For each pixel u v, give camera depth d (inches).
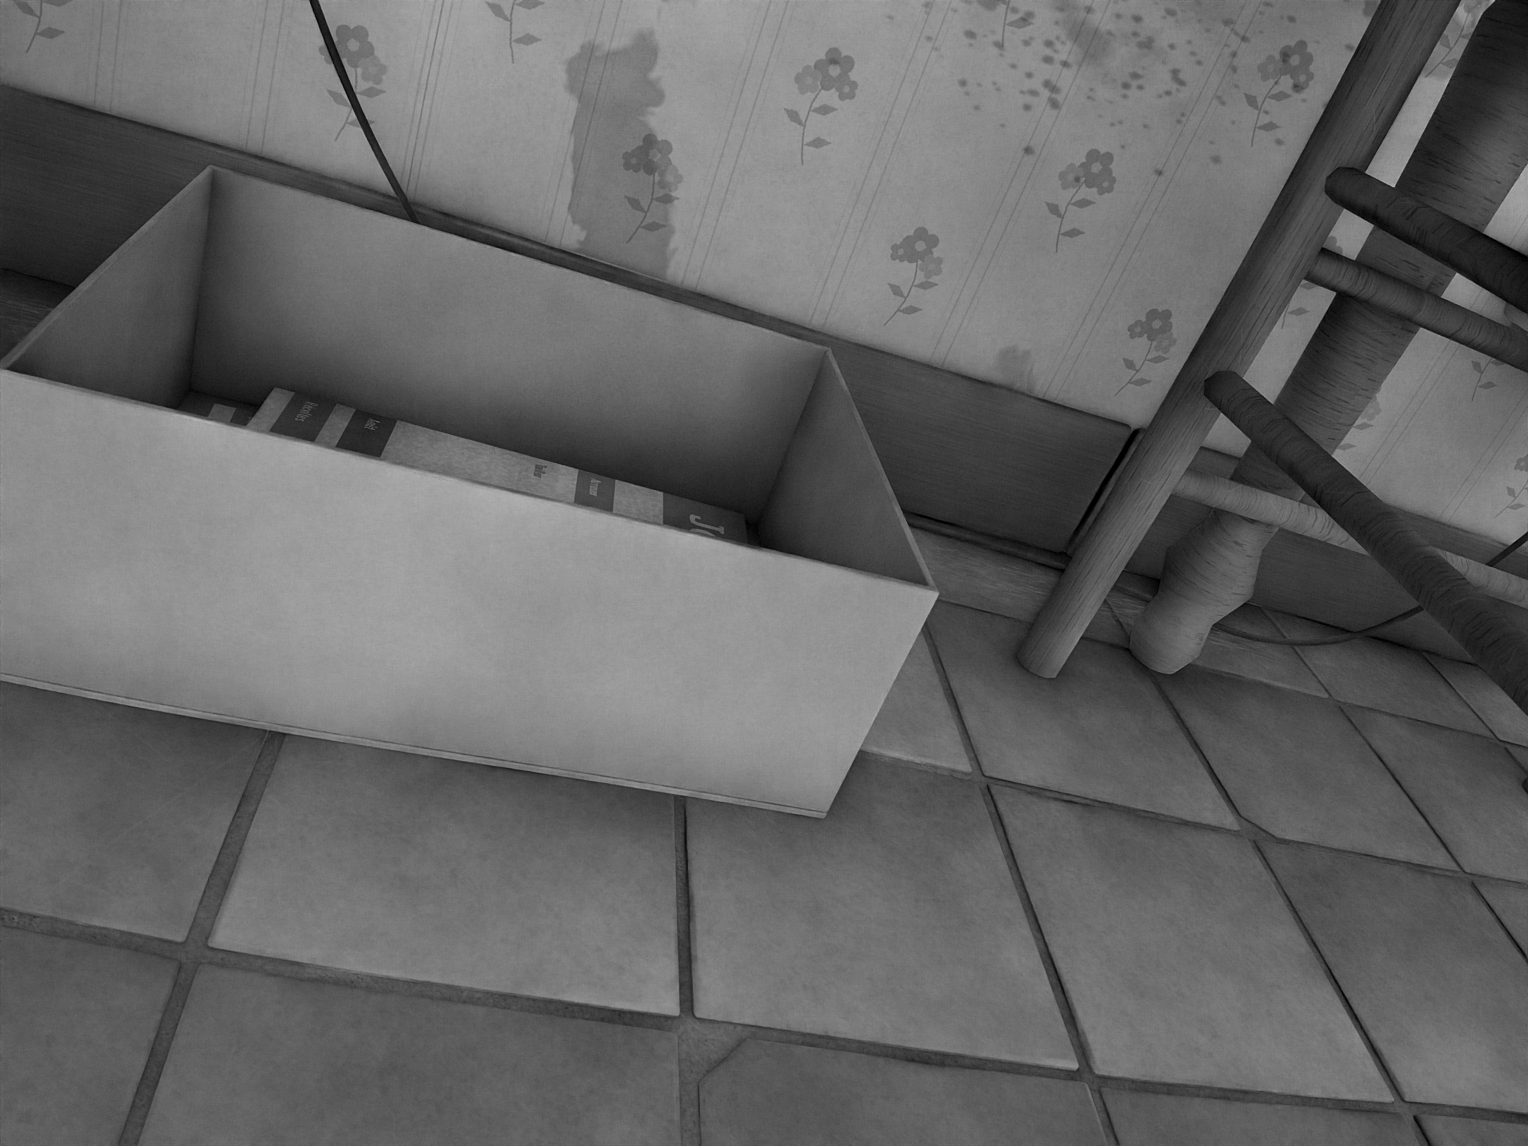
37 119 24.07
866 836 19.77
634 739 18.13
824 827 19.58
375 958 14.58
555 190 26.38
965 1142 15.28
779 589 16.82
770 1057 15.38
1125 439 31.01
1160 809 23.68
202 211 21.50
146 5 23.40
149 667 16.21
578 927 16.07
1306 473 19.48
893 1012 16.75
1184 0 25.30
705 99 25.59
